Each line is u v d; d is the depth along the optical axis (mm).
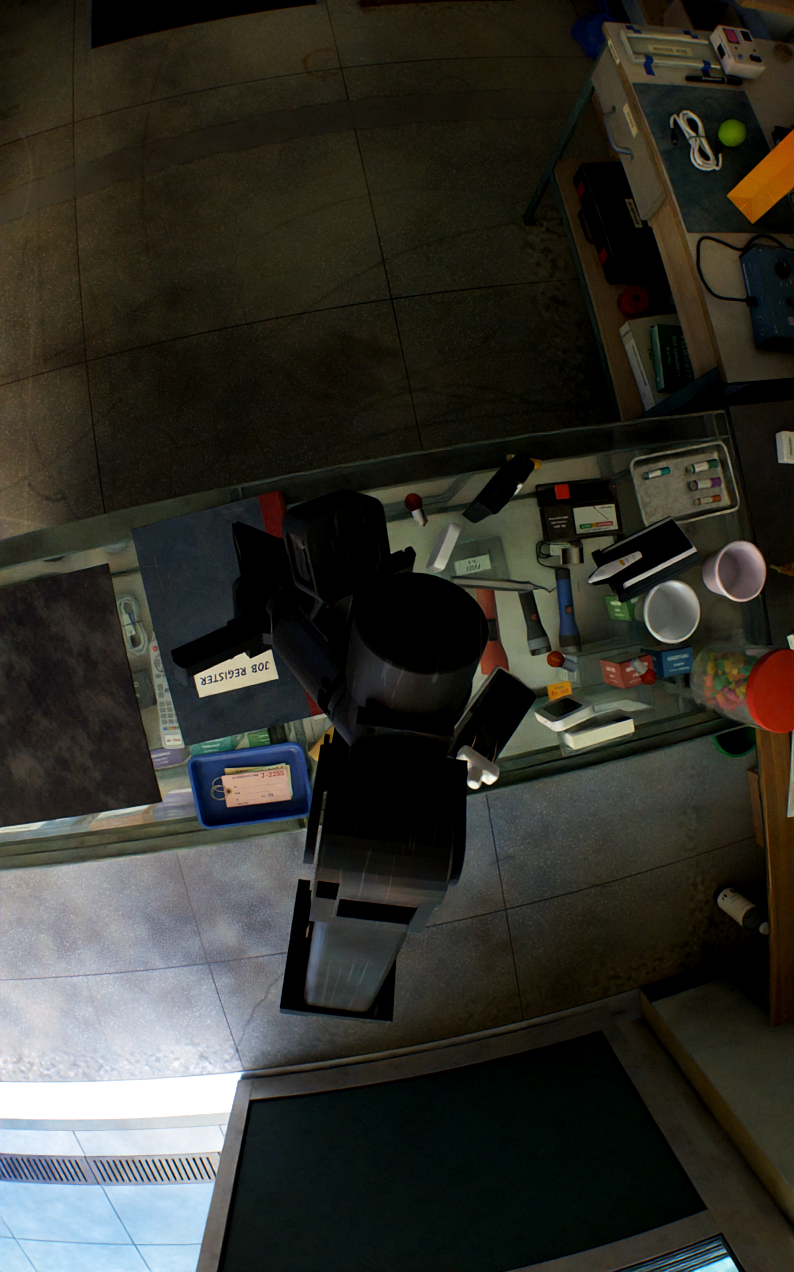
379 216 1781
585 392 1832
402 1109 1583
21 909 1741
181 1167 1787
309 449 1781
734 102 1031
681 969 1890
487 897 1838
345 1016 433
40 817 850
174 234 1740
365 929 326
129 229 1729
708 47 1022
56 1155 1756
